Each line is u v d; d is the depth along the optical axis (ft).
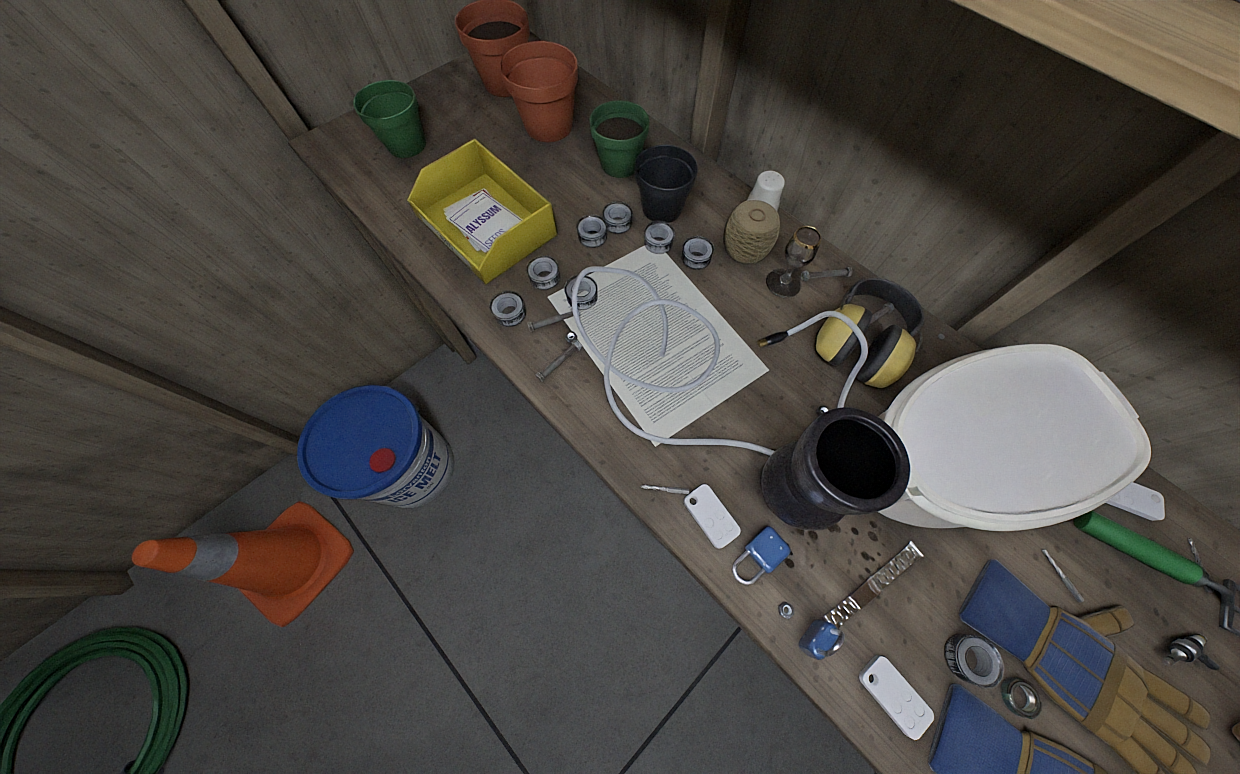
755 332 2.271
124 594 4.271
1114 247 1.626
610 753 3.867
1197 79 0.813
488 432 5.002
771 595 1.781
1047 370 1.729
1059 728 1.625
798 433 2.058
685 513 1.902
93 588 3.992
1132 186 1.618
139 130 2.417
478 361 5.355
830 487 1.361
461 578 4.395
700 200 2.625
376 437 3.838
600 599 4.349
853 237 2.606
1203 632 1.764
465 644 4.170
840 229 2.636
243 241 3.137
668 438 2.011
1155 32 0.844
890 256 2.511
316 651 4.120
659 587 4.404
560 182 2.657
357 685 4.022
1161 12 0.873
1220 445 1.938
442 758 3.826
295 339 3.951
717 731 3.947
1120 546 1.822
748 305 2.336
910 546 1.856
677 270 2.415
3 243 2.343
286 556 4.007
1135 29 0.847
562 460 4.894
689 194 2.642
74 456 3.300
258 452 4.519
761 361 2.203
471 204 2.483
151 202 2.650
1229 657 1.730
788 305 2.342
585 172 2.695
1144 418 2.091
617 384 2.135
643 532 4.610
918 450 1.587
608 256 2.444
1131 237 1.574
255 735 3.860
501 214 2.453
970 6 0.967
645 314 2.298
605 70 3.214
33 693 3.893
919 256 2.385
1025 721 1.632
